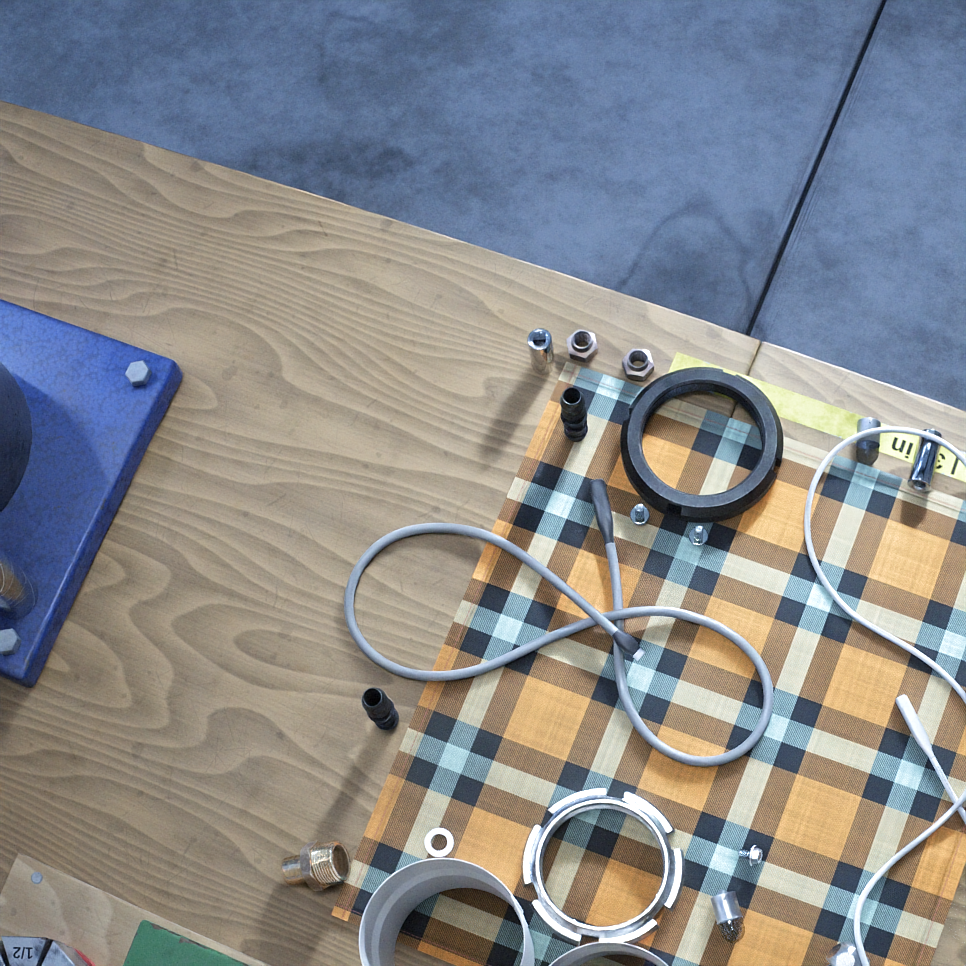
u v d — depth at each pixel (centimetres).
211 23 221.0
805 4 224.0
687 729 104.0
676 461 109.4
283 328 112.0
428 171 213.9
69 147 116.3
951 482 109.9
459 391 110.9
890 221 213.5
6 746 102.4
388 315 112.5
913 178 215.6
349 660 105.0
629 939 98.9
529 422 110.4
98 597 105.7
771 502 108.8
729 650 105.6
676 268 210.4
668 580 106.9
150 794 101.9
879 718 104.6
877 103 219.2
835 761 103.6
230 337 111.7
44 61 218.8
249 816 101.7
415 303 112.9
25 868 98.7
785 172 215.3
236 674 104.5
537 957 99.3
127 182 115.4
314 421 110.0
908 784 103.3
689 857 101.5
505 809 102.1
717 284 209.8
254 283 113.1
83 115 215.9
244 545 107.1
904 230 213.1
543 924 100.0
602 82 218.9
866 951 100.0
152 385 107.8
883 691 105.1
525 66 219.5
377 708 98.4
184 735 103.1
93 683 103.9
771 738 104.0
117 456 106.2
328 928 99.7
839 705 104.7
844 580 107.3
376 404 110.5
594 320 112.8
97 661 104.4
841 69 220.7
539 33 221.3
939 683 105.4
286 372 111.0
